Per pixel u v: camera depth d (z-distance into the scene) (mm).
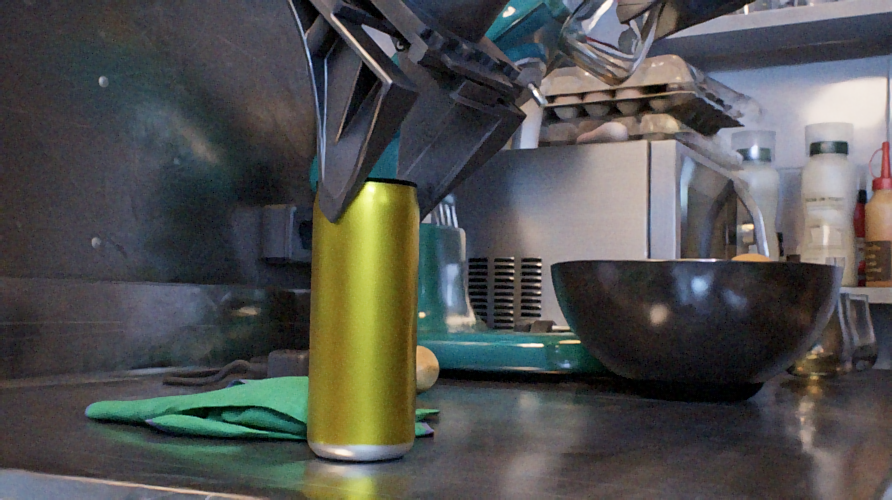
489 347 1045
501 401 826
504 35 1108
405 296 492
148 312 1002
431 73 483
